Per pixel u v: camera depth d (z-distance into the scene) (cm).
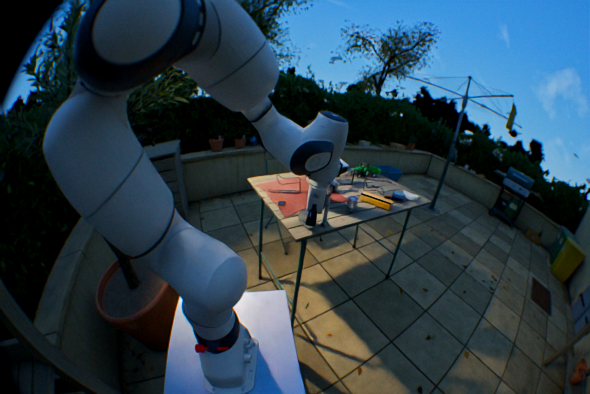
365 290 146.1
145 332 59.2
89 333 40.9
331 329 115.6
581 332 60.3
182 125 180.5
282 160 41.4
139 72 6.6
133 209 14.0
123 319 47.7
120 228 13.3
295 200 86.7
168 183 130.7
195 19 7.4
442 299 146.5
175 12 5.1
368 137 381.4
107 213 11.4
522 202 310.0
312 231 70.1
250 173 242.7
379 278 158.3
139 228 15.4
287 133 39.5
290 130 39.8
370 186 116.8
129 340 69.9
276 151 41.4
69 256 43.2
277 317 59.2
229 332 38.5
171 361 37.4
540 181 290.4
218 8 9.7
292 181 104.7
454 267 183.6
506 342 110.5
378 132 407.5
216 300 23.5
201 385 35.6
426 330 121.3
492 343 111.0
